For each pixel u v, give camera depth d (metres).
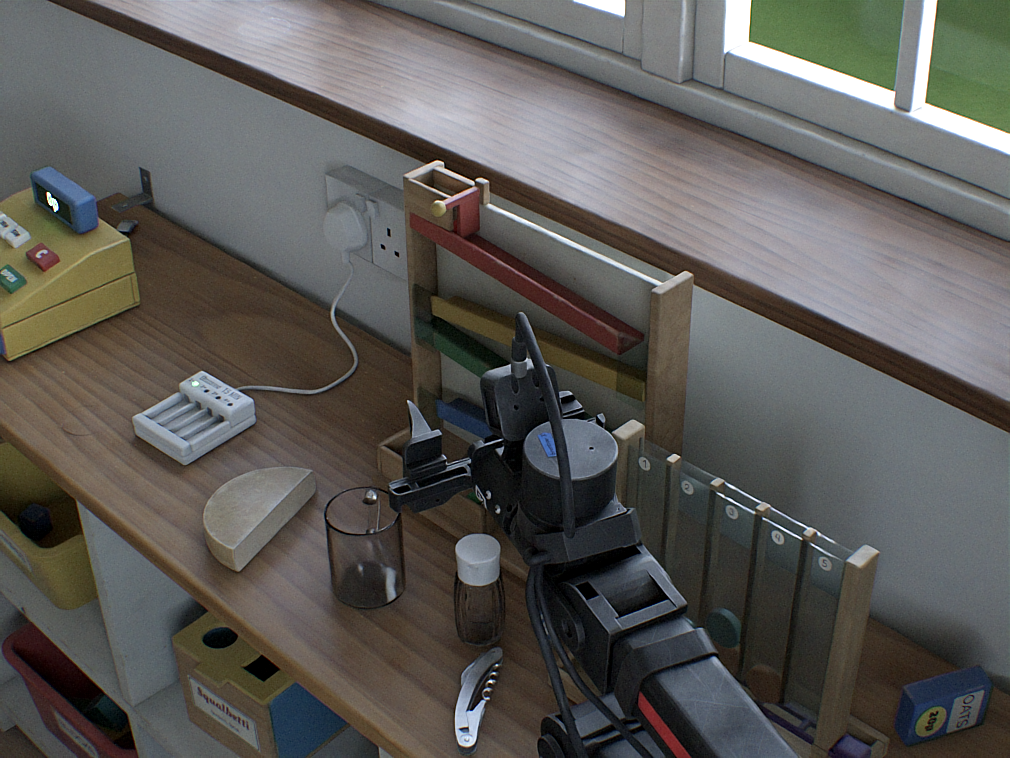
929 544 1.290
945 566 1.287
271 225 1.833
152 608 1.688
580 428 1.016
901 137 1.411
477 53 1.701
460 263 1.410
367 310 1.760
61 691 2.153
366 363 1.688
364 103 1.591
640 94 1.604
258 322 1.760
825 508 1.364
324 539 1.442
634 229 1.360
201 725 1.693
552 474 0.978
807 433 1.341
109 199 2.022
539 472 0.982
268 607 1.364
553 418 0.951
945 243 1.341
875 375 1.256
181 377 1.668
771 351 1.331
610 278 1.272
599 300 1.294
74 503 2.031
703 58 1.544
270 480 1.472
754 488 1.421
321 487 1.508
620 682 0.956
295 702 1.605
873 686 1.276
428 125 1.543
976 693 1.205
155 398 1.635
